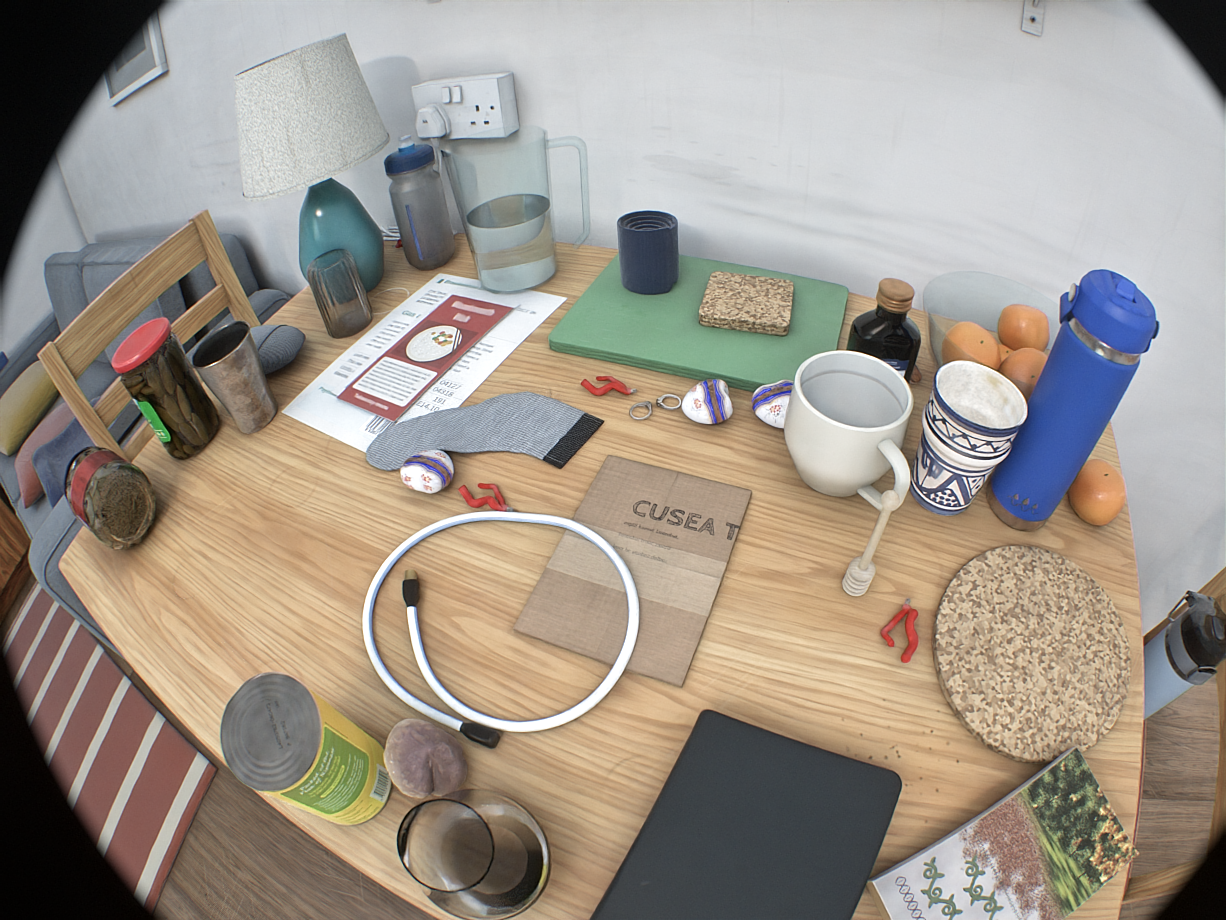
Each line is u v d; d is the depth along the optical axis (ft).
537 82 2.136
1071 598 1.318
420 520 1.610
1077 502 1.491
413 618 1.371
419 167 2.163
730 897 0.897
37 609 3.755
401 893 0.941
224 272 2.795
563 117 2.235
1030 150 1.622
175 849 2.556
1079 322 1.085
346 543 1.559
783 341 2.009
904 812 1.046
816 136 1.950
